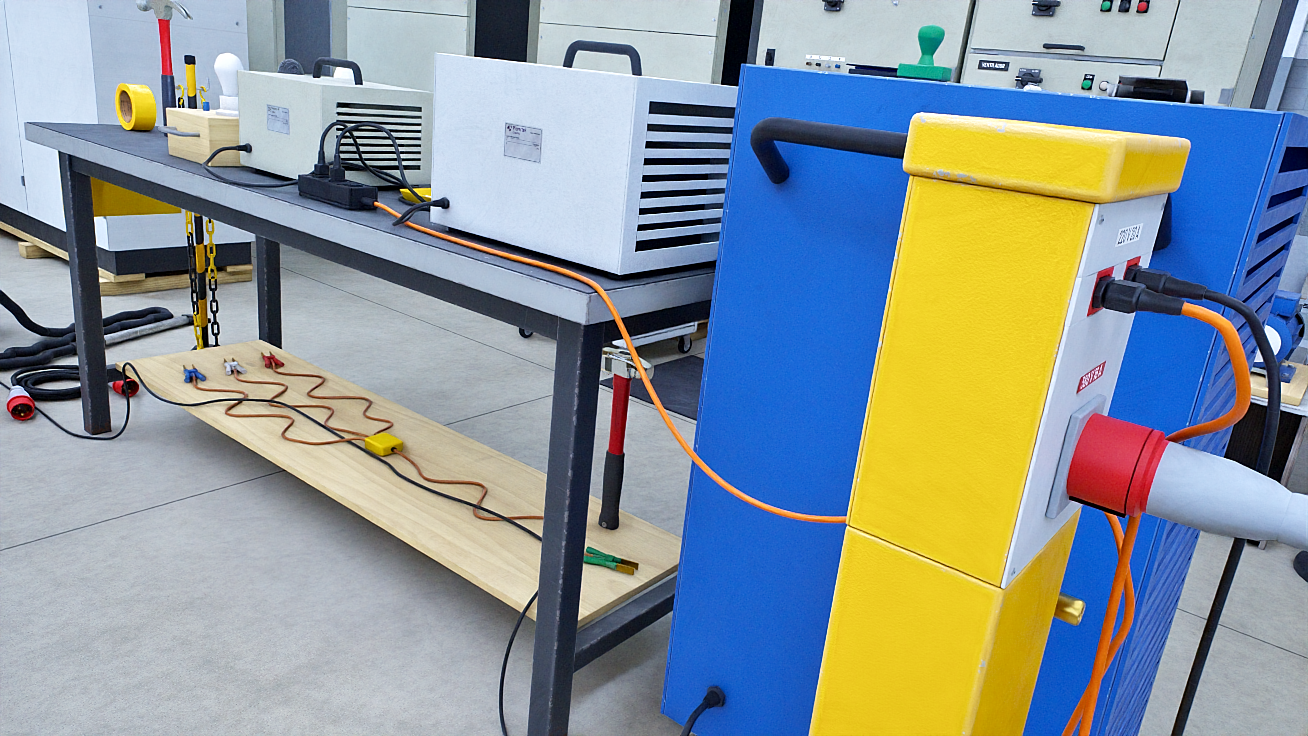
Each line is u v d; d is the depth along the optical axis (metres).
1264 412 2.989
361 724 1.565
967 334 0.604
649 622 1.679
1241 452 3.048
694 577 1.378
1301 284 5.494
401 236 1.450
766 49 3.506
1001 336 0.590
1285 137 0.842
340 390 2.488
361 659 1.727
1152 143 0.580
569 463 1.366
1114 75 2.797
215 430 2.632
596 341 1.334
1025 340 0.581
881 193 1.089
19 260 4.136
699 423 1.321
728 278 1.245
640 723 1.638
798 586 1.262
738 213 1.217
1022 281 0.576
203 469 2.395
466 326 3.894
